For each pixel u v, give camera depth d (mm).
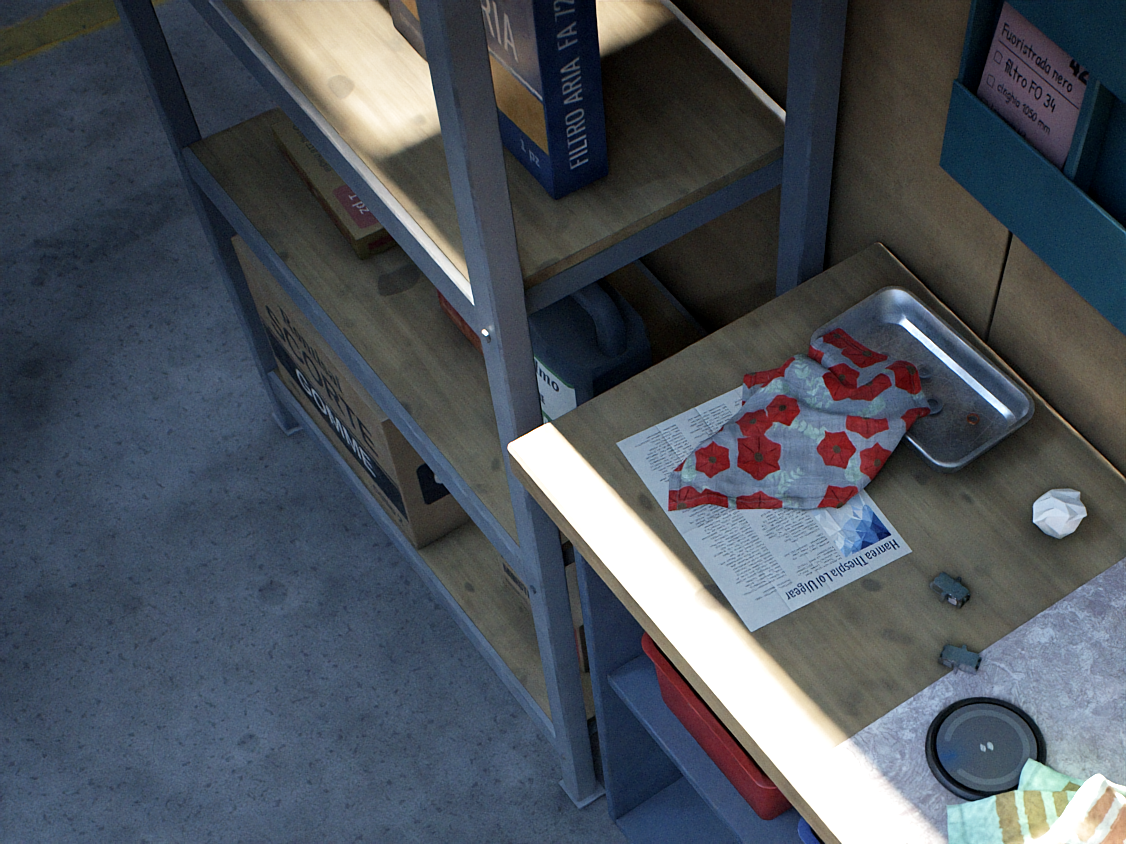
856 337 1413
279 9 1526
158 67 1904
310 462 2473
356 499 2443
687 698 1588
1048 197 1204
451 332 1877
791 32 1351
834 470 1337
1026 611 1294
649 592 1296
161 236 2679
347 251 1931
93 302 2610
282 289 2074
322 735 2254
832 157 1457
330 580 2374
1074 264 1222
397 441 2027
